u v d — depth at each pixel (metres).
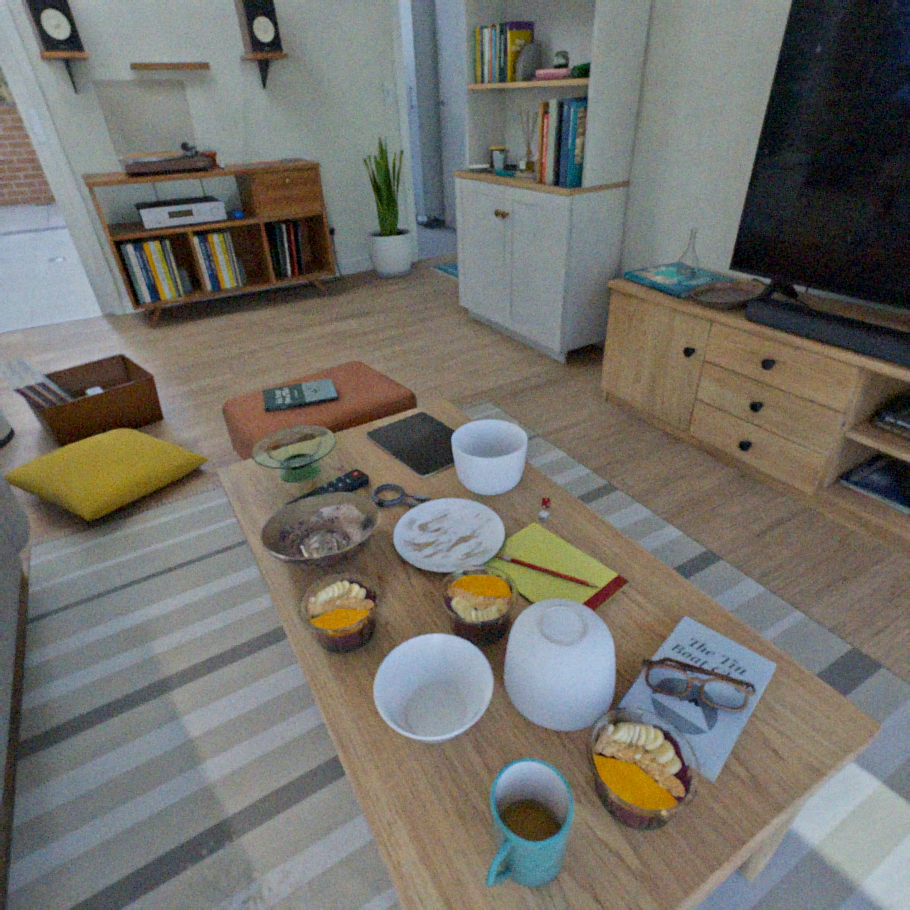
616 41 2.113
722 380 1.848
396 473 1.248
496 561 0.992
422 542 1.045
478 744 0.727
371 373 1.869
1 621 1.225
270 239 3.650
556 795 0.615
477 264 3.047
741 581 1.508
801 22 1.551
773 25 1.818
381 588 0.960
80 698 1.298
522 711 0.755
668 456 2.028
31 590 1.591
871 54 1.446
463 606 0.838
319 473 1.260
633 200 2.458
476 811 0.662
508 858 0.580
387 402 1.709
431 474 1.231
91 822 1.078
